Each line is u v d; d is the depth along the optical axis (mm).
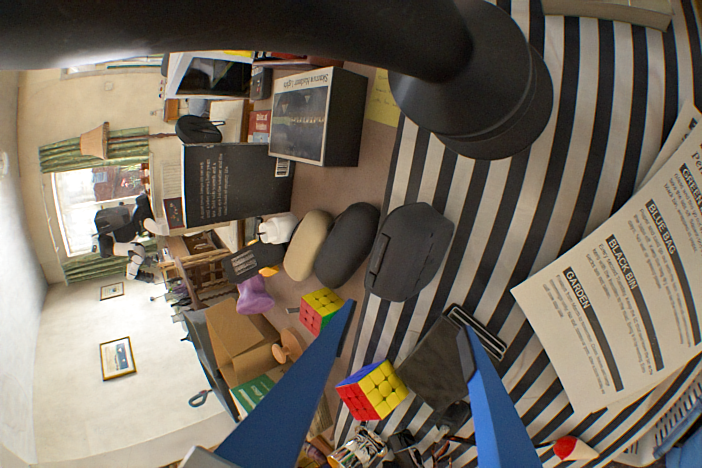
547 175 151
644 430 73
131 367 1514
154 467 727
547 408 158
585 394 125
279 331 643
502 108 68
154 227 1660
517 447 52
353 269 361
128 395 1283
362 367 335
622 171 108
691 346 53
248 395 482
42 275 1646
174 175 2754
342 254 352
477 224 199
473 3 61
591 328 127
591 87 110
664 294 81
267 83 470
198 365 1824
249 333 599
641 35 61
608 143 112
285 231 457
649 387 81
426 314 248
